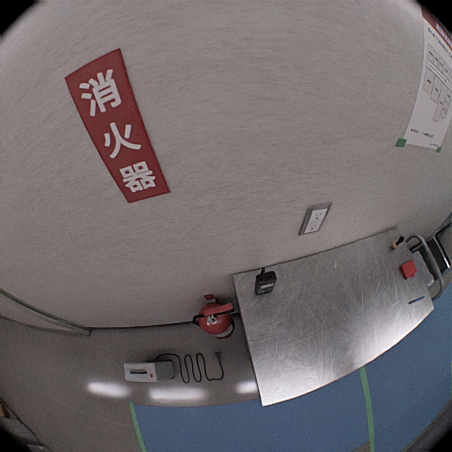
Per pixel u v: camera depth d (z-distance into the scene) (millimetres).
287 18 109
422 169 360
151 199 314
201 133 237
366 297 528
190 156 264
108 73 132
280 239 515
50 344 1122
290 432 720
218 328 717
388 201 472
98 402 858
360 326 475
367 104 210
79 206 280
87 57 104
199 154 264
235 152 273
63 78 110
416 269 520
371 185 391
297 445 629
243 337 1213
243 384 1008
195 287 692
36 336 1144
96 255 412
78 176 233
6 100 70
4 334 1021
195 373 1077
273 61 163
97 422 719
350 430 592
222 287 744
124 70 137
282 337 505
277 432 738
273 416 829
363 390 790
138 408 881
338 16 90
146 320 1073
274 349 486
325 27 112
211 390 996
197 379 1049
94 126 180
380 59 132
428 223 854
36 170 189
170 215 357
